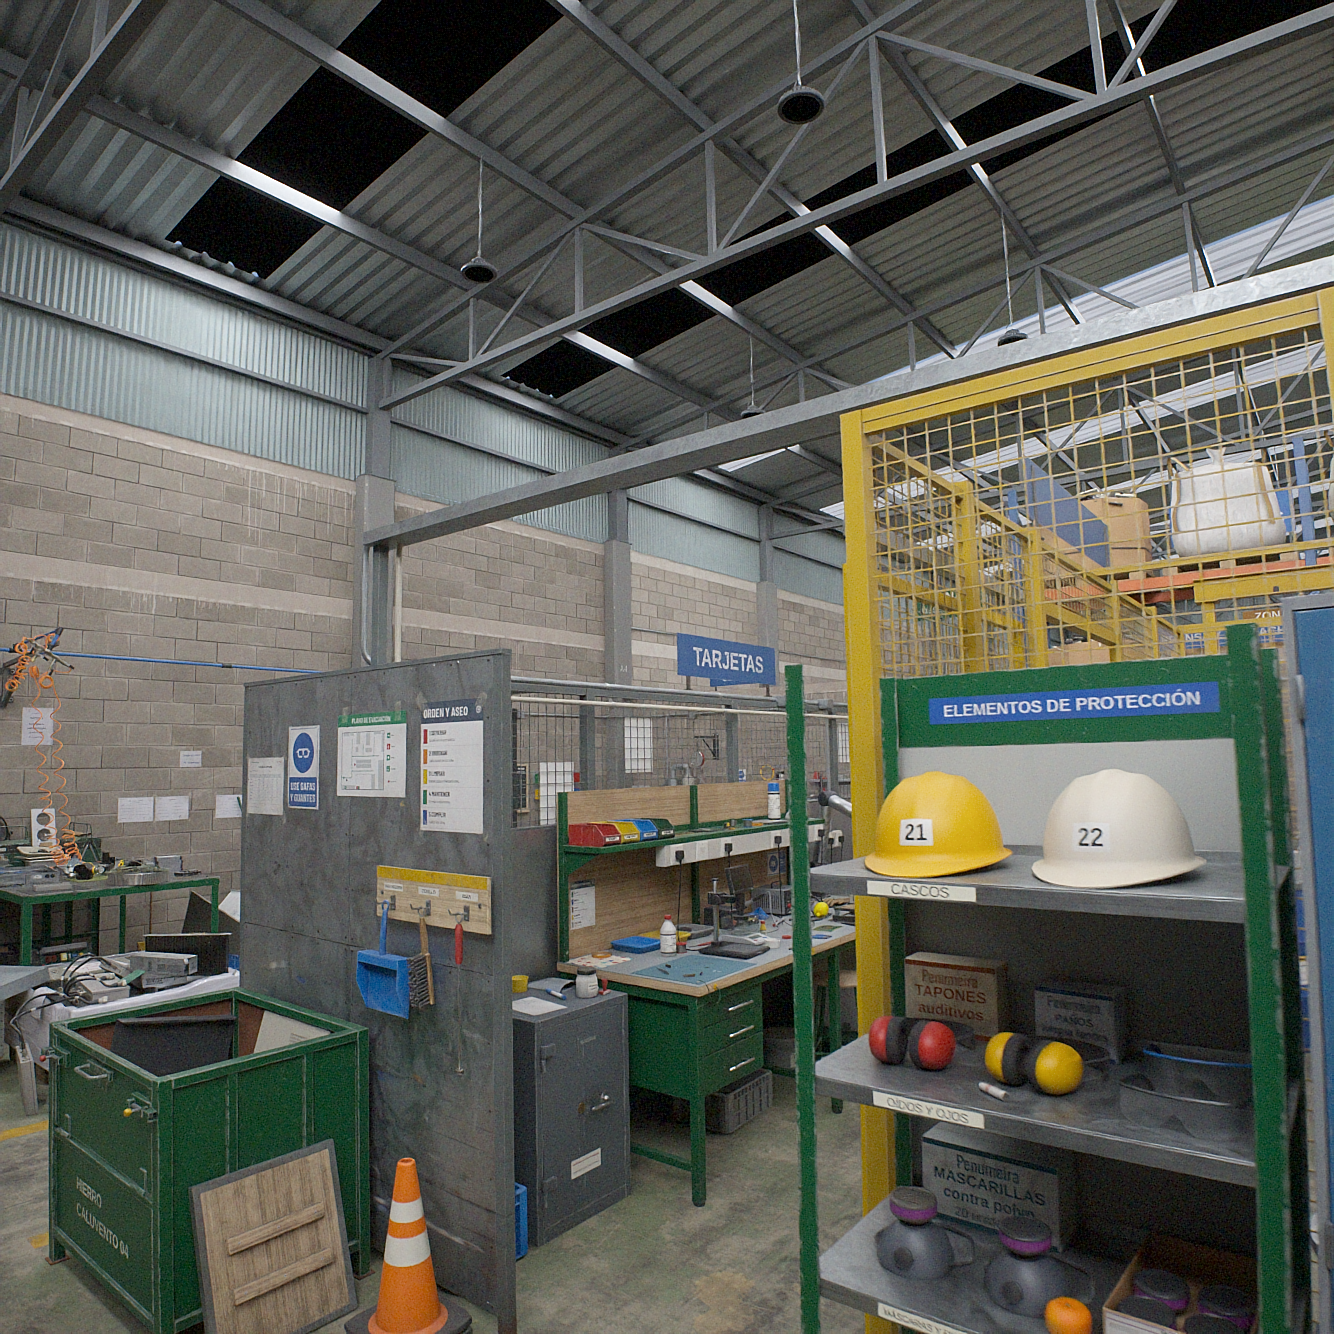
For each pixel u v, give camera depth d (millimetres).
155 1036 3111
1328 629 997
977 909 1666
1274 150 8405
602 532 13125
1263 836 1065
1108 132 8027
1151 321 1651
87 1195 2647
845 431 2030
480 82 6775
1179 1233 1415
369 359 10100
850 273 9884
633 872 4116
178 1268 2342
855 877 1403
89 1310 2534
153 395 8235
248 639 8829
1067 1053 1291
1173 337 1625
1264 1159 1035
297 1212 2531
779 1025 4918
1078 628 3448
